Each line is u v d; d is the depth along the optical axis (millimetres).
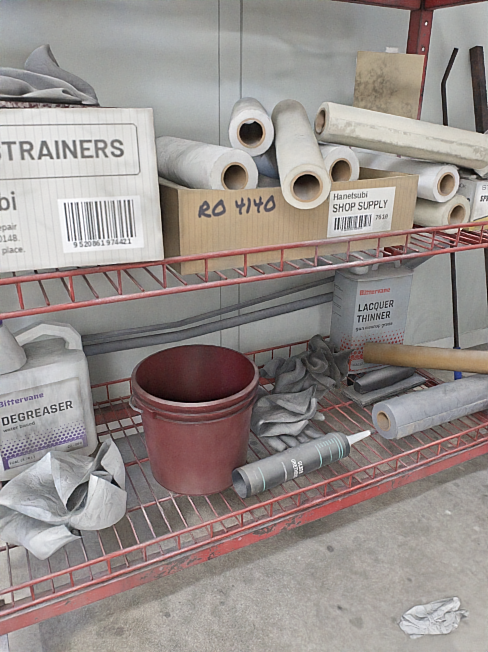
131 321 1178
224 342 1313
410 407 965
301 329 1410
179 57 1014
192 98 1055
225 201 603
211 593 870
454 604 840
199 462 801
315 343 1106
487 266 1385
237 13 1031
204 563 928
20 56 895
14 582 881
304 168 550
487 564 928
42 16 887
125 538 978
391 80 1059
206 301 1246
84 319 1126
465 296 1667
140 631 804
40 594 681
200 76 1046
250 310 1312
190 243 602
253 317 1278
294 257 677
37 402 831
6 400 803
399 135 715
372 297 1150
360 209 698
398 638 797
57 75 551
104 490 719
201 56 1032
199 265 618
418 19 1076
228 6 1019
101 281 1112
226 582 891
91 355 1128
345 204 684
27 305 1060
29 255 499
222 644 786
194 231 599
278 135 667
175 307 1215
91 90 582
